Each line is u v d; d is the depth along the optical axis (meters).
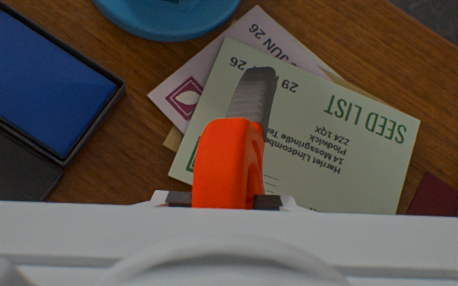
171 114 0.376
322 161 0.385
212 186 0.172
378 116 0.402
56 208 0.140
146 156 0.375
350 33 0.431
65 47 0.373
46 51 0.366
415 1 1.355
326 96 0.398
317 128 0.390
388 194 0.388
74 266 0.112
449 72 0.439
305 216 0.141
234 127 0.188
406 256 0.118
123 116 0.379
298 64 0.404
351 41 0.429
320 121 0.392
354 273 0.113
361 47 0.429
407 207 0.401
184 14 0.393
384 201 0.386
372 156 0.393
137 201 0.366
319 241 0.125
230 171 0.173
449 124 0.426
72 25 0.389
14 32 0.365
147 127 0.380
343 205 0.379
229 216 0.139
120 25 0.392
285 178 0.376
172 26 0.389
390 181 0.390
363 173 0.388
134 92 0.385
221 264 0.084
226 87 0.385
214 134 0.185
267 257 0.084
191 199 0.185
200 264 0.084
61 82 0.363
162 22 0.388
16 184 0.351
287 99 0.392
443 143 0.421
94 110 0.362
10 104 0.353
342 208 0.378
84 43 0.387
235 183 0.171
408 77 0.430
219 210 0.145
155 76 0.391
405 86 0.428
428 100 0.428
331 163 0.385
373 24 0.437
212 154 0.178
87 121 0.359
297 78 0.398
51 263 0.112
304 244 0.122
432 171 0.413
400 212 0.399
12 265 0.084
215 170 0.174
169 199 0.183
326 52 0.422
